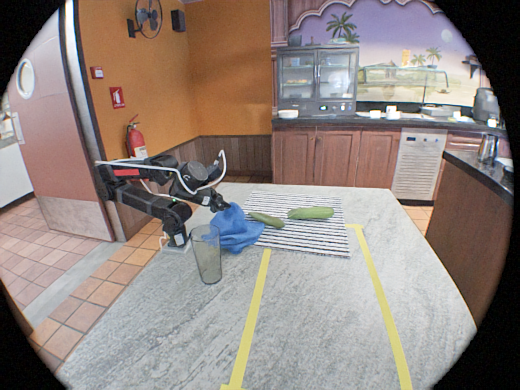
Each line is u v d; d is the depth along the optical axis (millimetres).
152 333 460
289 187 1133
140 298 548
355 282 560
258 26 2614
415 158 2097
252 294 549
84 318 1283
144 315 502
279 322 476
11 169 2749
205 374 382
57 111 1574
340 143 2214
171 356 414
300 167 2404
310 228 787
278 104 2347
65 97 1503
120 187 709
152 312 510
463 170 840
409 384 327
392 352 389
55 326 1208
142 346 432
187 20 2747
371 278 567
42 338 1112
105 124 1730
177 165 641
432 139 1989
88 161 1711
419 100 2529
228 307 518
